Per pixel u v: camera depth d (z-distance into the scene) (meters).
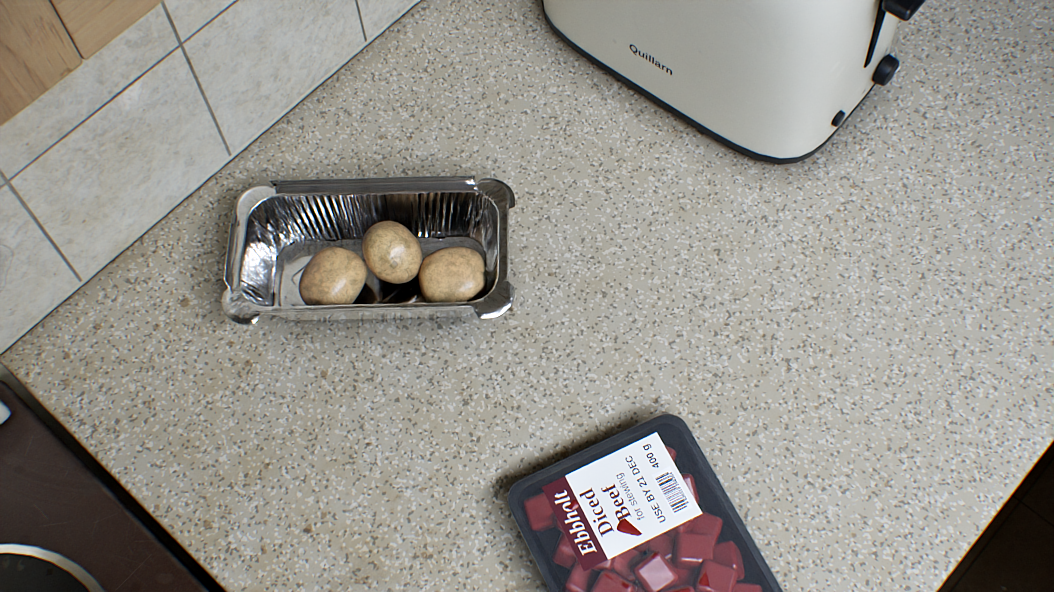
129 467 0.905
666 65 0.976
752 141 0.980
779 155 0.983
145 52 0.878
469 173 1.009
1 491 0.906
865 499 0.876
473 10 1.085
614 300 0.953
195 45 0.913
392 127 1.032
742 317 0.943
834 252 0.966
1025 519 1.792
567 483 0.843
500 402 0.918
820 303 0.946
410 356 0.938
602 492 0.839
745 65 0.913
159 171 0.968
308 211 0.964
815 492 0.880
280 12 0.964
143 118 0.918
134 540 0.887
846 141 1.011
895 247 0.966
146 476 0.902
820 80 0.907
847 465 0.888
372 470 0.898
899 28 1.061
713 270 0.962
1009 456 0.887
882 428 0.899
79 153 0.889
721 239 0.974
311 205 0.959
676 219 0.984
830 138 1.002
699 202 0.990
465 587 0.857
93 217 0.942
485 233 0.968
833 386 0.915
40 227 0.904
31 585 0.866
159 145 0.950
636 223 0.983
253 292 0.937
